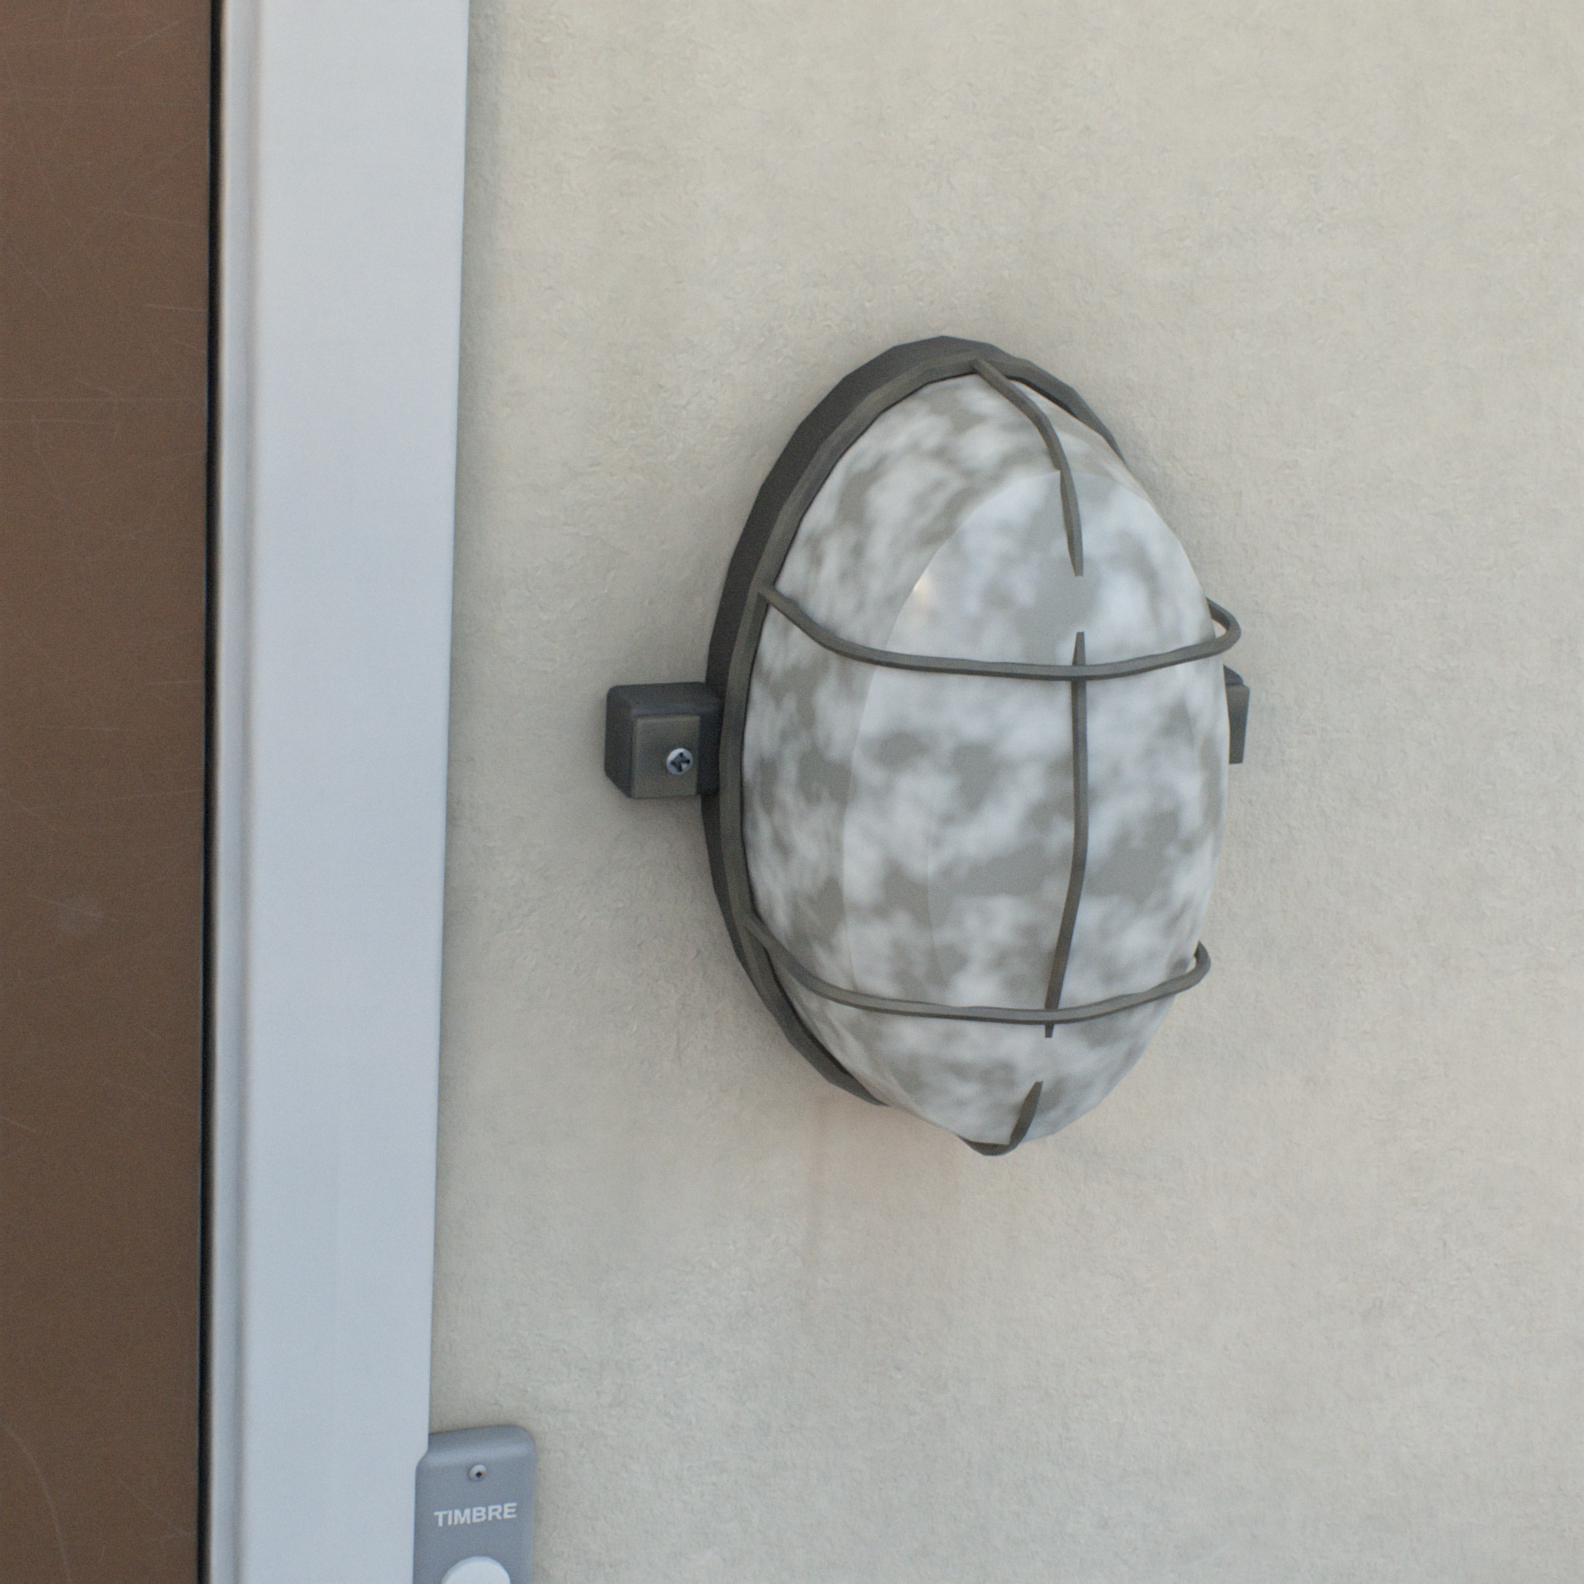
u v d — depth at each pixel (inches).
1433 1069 47.60
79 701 40.87
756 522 42.18
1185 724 40.29
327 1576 44.28
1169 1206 46.99
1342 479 44.71
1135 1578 48.52
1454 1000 47.38
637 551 42.25
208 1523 44.41
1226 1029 46.48
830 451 41.39
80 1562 43.94
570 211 40.85
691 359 41.77
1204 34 42.49
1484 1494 49.85
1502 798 46.71
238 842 41.82
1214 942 46.06
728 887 42.70
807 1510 46.69
